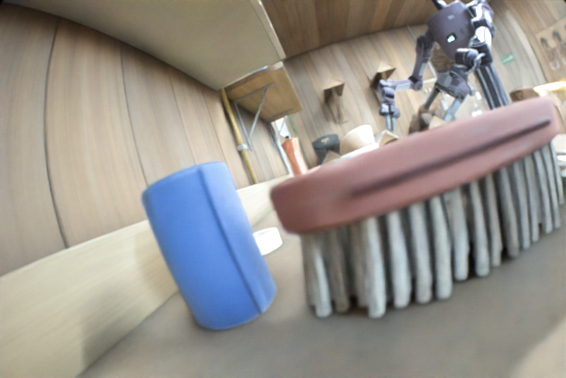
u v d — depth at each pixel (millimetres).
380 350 72
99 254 151
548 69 857
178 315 167
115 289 154
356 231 100
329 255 117
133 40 262
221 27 343
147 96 307
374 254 89
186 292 126
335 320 105
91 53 185
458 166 71
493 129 63
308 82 2585
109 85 223
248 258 136
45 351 60
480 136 66
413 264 107
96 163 192
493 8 1185
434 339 62
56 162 138
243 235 139
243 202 506
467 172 70
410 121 2337
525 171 66
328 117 2617
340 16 1837
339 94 2467
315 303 122
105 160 206
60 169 142
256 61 531
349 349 80
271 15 1599
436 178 74
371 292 92
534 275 50
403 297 88
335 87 2277
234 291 126
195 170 123
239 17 331
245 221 147
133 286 175
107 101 219
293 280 172
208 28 330
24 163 99
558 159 73
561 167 69
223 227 128
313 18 1799
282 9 1546
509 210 69
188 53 383
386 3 1630
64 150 149
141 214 244
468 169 70
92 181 182
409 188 78
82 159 173
